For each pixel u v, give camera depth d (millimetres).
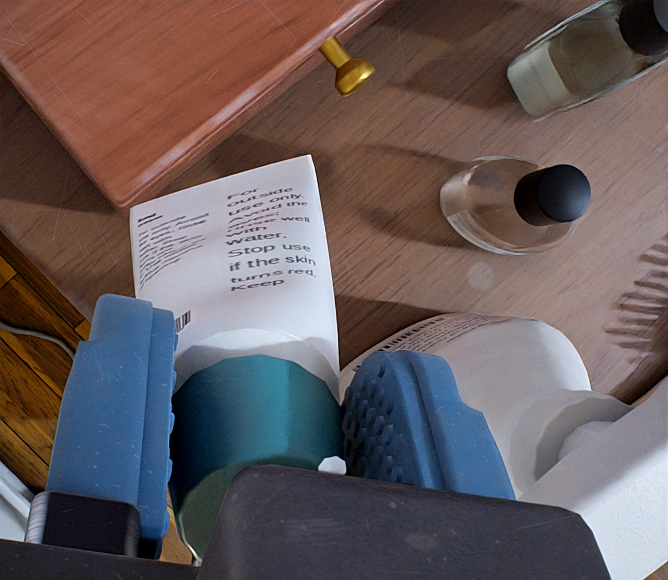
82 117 327
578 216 356
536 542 77
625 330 451
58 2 325
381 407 145
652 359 454
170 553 1275
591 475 210
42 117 345
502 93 438
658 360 454
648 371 453
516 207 375
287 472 75
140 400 119
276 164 232
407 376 142
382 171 428
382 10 399
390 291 430
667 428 212
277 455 131
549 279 443
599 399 247
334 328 169
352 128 425
